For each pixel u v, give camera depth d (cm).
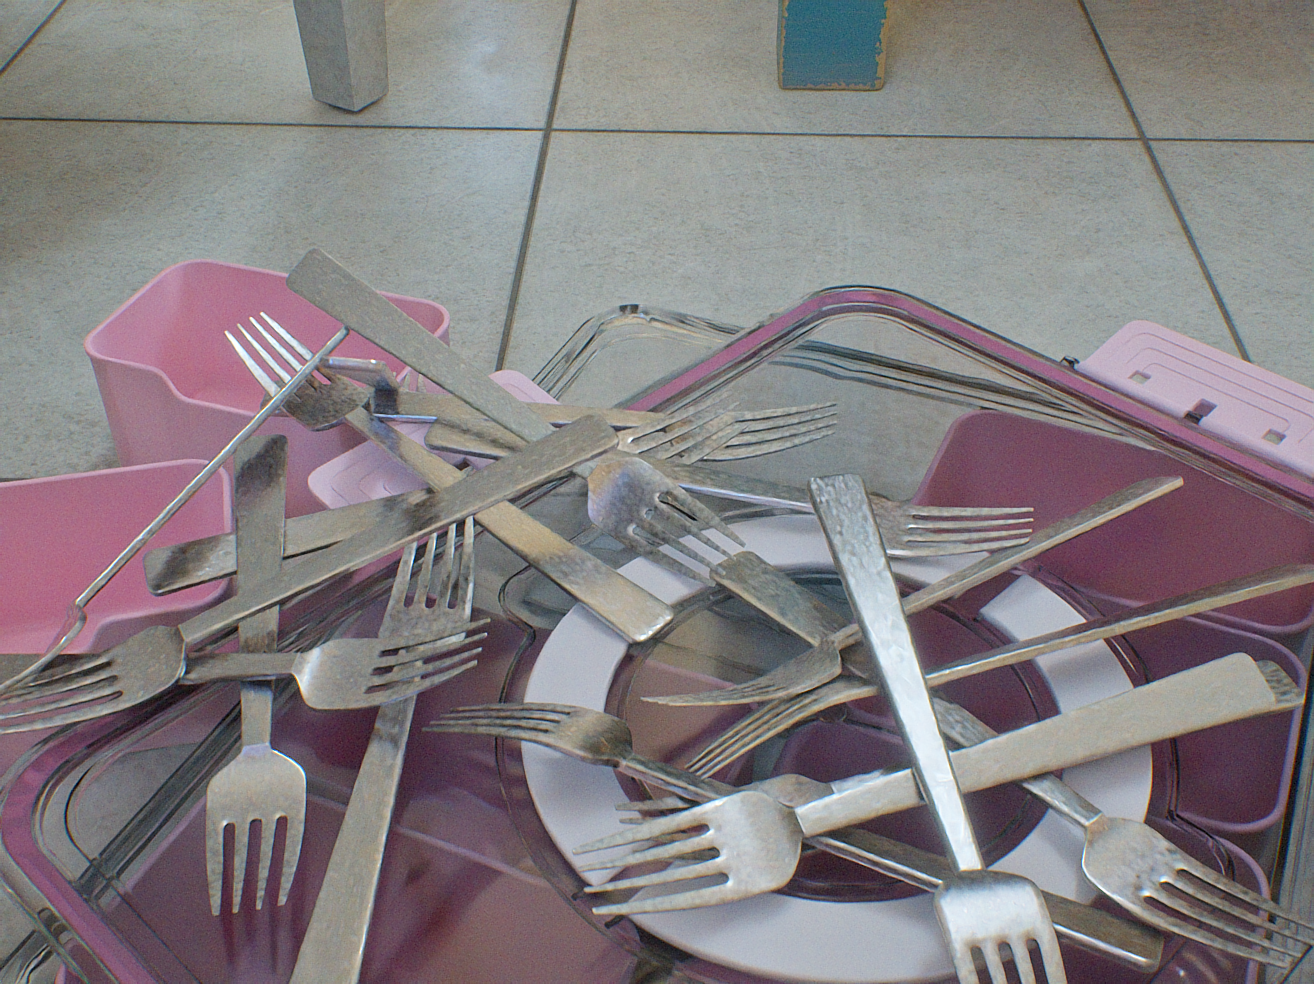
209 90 99.4
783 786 42.4
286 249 83.7
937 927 39.3
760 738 41.8
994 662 44.2
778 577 48.4
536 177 90.3
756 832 40.1
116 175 90.2
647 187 89.3
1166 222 86.1
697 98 98.7
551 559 49.0
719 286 80.8
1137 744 42.2
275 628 46.7
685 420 55.0
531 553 49.2
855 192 88.9
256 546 49.4
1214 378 56.8
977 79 100.9
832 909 39.7
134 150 92.7
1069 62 103.0
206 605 52.1
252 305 70.0
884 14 96.3
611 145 93.5
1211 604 45.7
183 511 59.1
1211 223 86.0
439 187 89.3
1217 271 82.0
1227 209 87.3
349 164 91.5
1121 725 42.4
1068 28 107.5
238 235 84.8
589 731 42.5
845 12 96.3
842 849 39.8
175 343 70.3
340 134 94.5
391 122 95.9
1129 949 37.5
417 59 103.3
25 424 71.2
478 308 79.1
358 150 92.9
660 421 54.0
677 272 81.9
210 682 45.1
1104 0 111.4
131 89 99.4
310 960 38.1
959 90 99.6
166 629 46.1
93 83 100.1
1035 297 80.0
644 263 82.6
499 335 77.1
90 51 104.0
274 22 108.1
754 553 49.3
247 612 45.7
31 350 76.0
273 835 41.3
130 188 89.0
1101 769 43.2
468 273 81.8
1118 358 58.1
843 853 39.8
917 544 50.5
